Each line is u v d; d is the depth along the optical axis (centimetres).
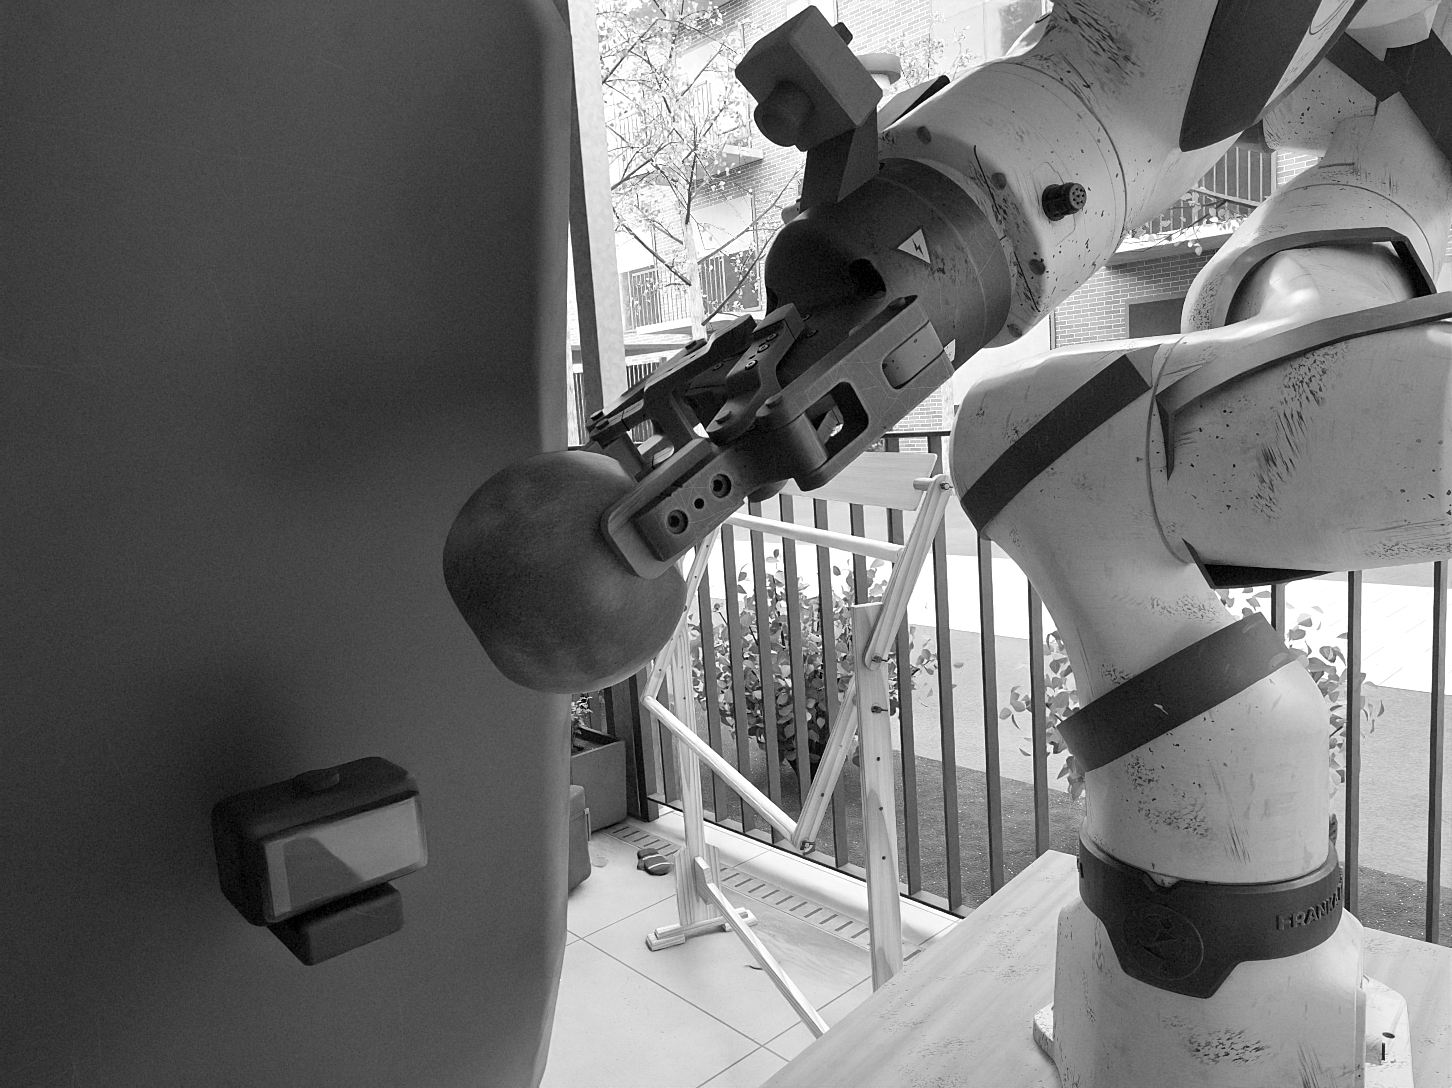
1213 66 31.6
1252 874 46.0
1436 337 39.5
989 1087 54.7
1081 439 47.2
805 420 26.5
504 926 46.2
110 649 31.3
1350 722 154.9
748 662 290.6
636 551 27.1
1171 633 48.0
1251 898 45.7
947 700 213.3
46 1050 33.8
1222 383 42.4
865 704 135.9
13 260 26.1
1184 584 50.6
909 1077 56.0
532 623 27.4
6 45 23.9
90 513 29.7
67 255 26.8
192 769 34.2
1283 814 45.7
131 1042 35.6
